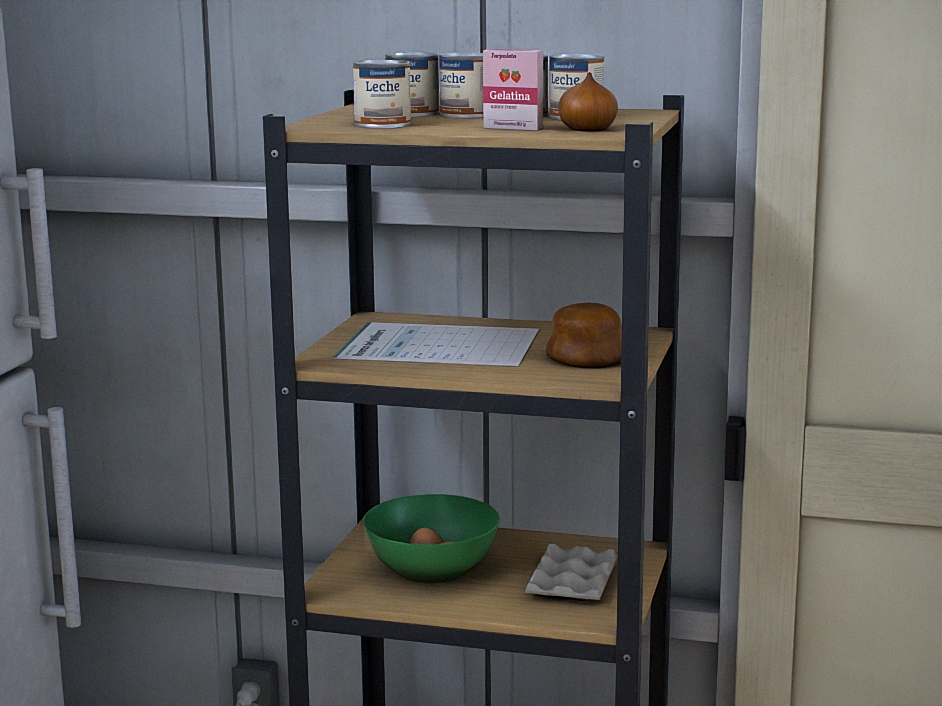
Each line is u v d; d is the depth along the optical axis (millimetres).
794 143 2108
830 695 2324
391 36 2306
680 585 2423
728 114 2212
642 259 1880
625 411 1937
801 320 2170
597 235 2308
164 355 2546
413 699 2600
